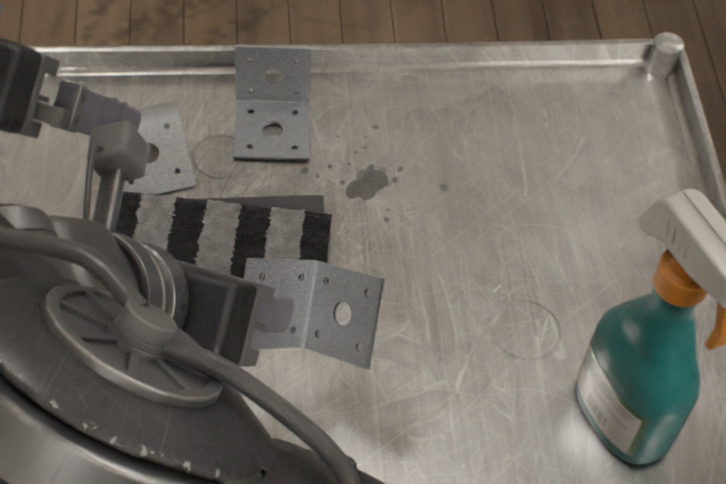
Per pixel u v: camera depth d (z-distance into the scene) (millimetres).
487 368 940
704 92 2202
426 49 1097
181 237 978
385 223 1012
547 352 951
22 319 337
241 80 1055
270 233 984
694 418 926
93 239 646
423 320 961
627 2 2321
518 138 1071
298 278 962
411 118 1077
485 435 908
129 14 2235
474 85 1103
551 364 945
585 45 1108
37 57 718
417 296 973
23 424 313
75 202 1007
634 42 1112
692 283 770
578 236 1015
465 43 1100
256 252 973
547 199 1035
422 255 996
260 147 1044
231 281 701
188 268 714
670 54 1096
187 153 1015
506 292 980
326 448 362
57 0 2244
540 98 1098
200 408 346
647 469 900
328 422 907
